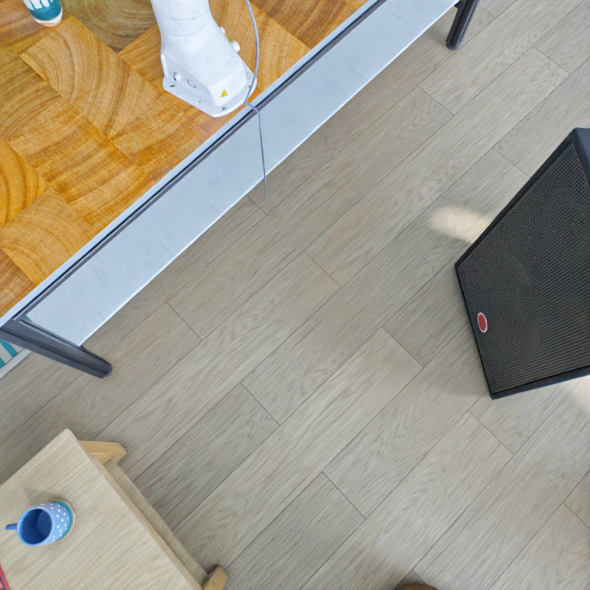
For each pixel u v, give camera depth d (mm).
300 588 1513
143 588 1131
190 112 1146
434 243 1820
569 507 1571
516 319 1400
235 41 1126
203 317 1749
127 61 1186
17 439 1639
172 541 1443
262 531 1558
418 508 1573
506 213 1367
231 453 1623
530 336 1338
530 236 1259
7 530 1166
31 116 1145
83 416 1658
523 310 1461
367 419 1650
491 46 2059
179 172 1166
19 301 1023
